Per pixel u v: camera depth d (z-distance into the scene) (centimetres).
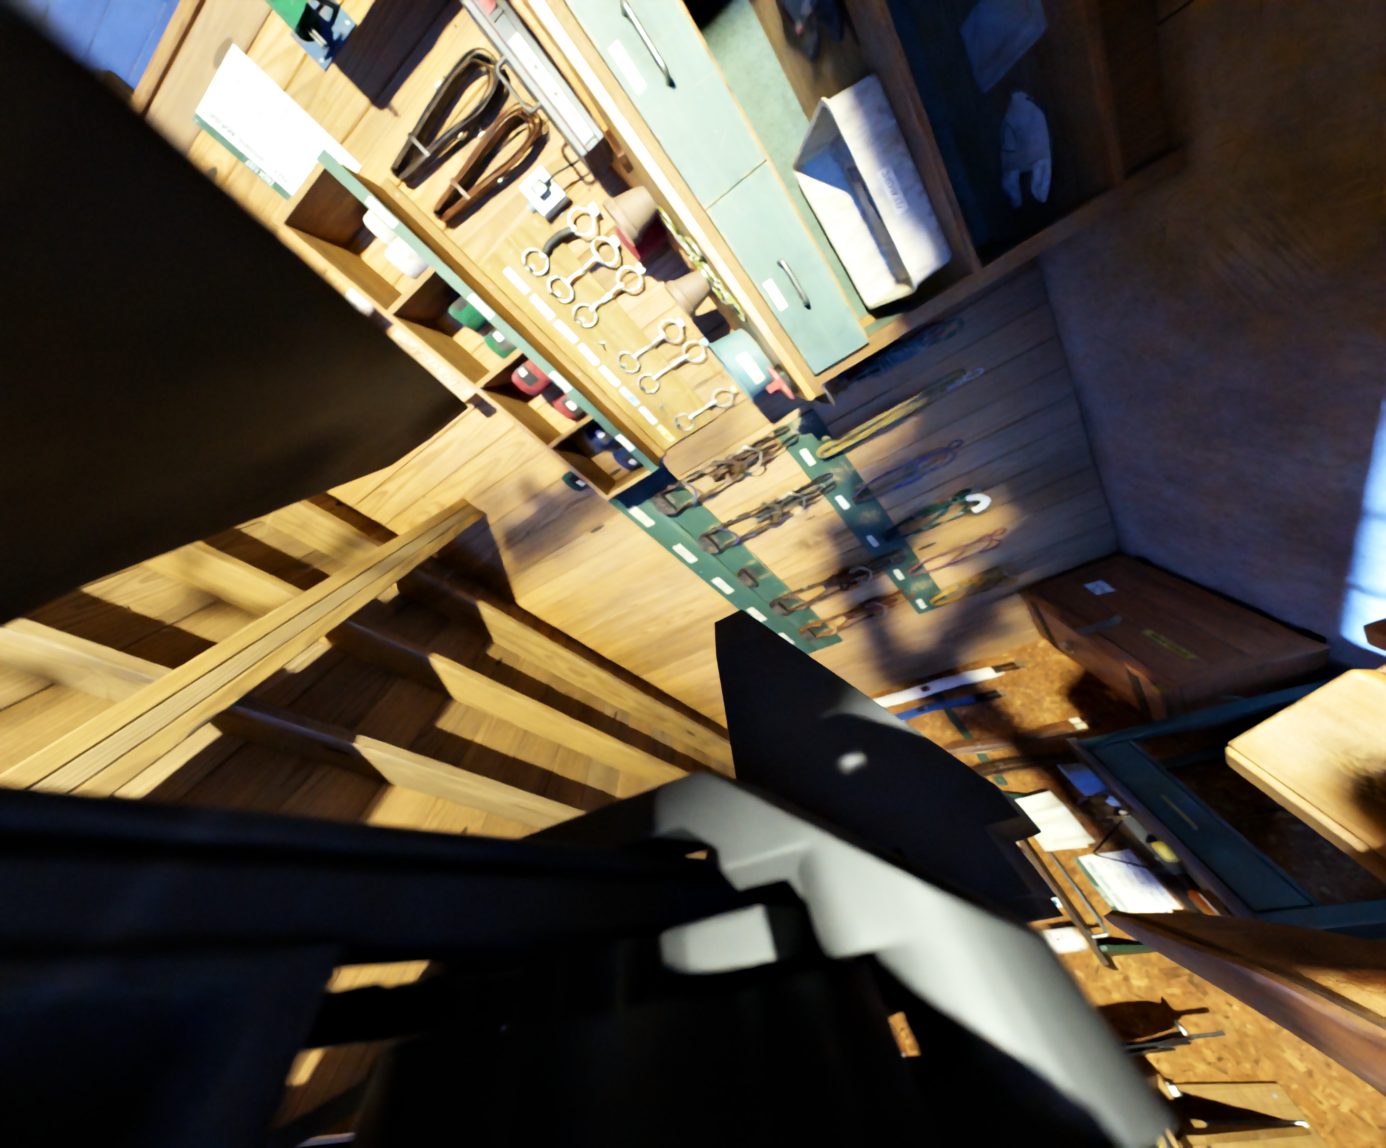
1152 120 83.4
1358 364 85.1
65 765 65.4
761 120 108.6
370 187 107.7
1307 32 63.4
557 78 86.6
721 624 12.7
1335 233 75.3
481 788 132.4
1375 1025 18.2
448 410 6.0
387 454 6.0
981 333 143.5
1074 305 131.5
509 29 82.6
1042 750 206.6
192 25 98.0
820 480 174.1
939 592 220.4
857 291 133.2
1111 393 143.7
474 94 105.9
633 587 215.9
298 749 114.2
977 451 171.5
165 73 102.4
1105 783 156.9
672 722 244.4
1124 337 124.7
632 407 155.2
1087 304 127.4
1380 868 27.2
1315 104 67.4
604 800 186.2
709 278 104.6
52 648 85.7
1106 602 188.6
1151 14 74.8
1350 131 66.4
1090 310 128.0
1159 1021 132.8
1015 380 153.7
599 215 121.3
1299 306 86.4
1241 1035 123.9
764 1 92.3
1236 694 154.4
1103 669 189.1
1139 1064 129.0
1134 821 152.1
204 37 99.0
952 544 202.3
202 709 79.0
